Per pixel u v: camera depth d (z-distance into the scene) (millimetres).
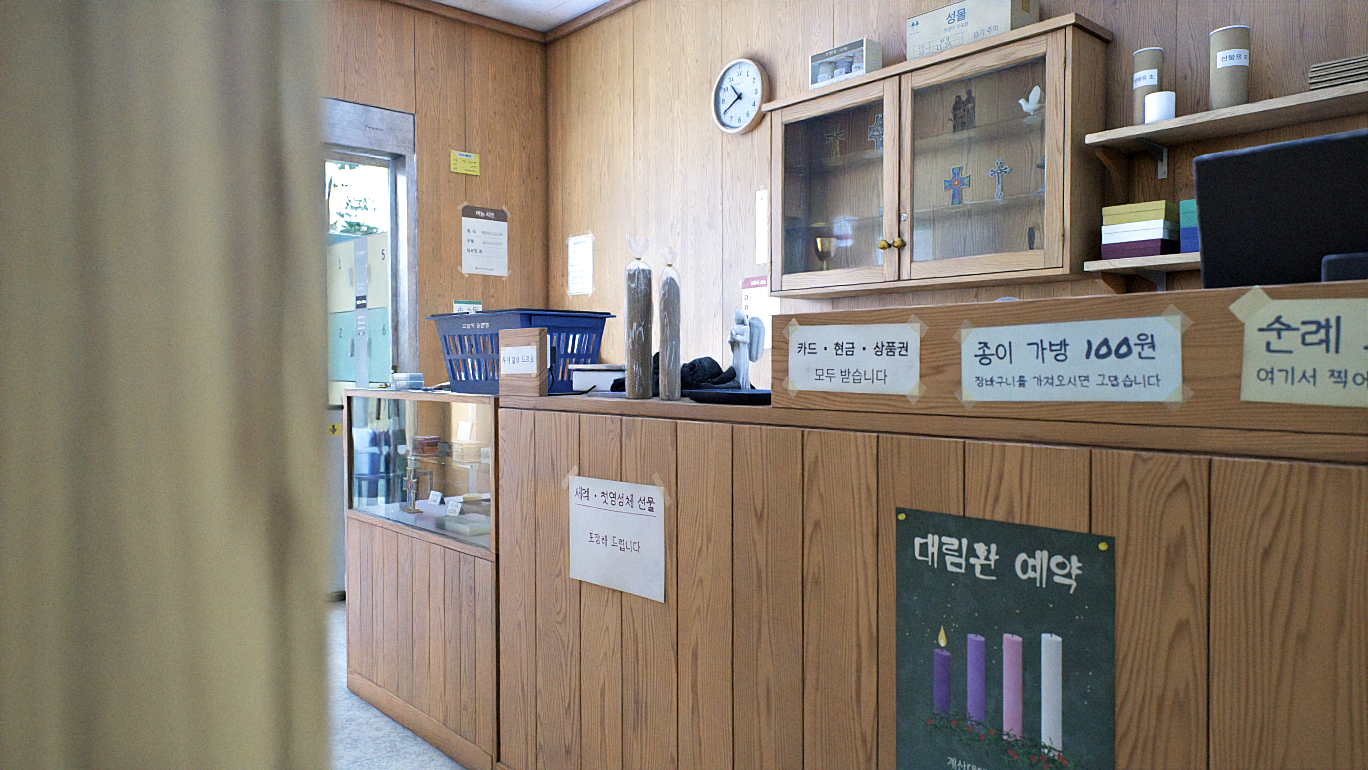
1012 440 1164
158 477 140
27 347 119
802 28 3577
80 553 133
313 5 160
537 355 1982
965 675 1203
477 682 2204
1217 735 982
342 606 3752
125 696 137
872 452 1309
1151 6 2615
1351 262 1088
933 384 1246
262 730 150
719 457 1545
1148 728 1034
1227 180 1190
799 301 3611
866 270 3099
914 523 1258
